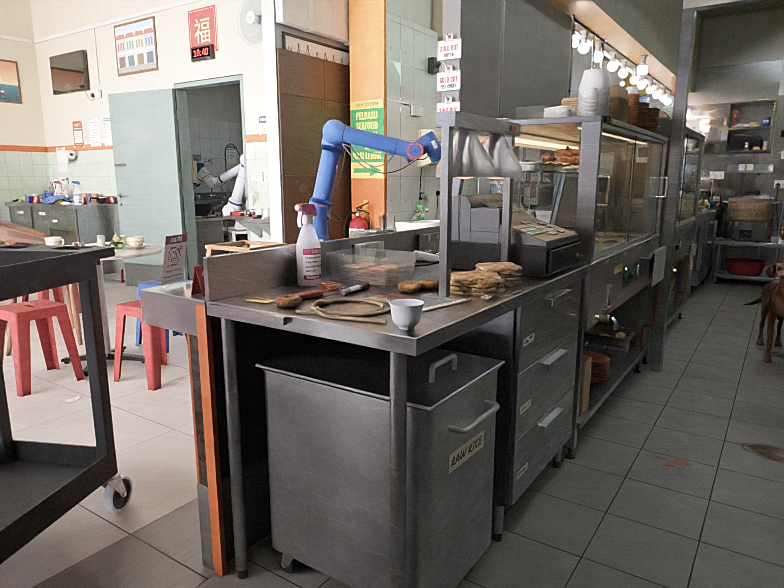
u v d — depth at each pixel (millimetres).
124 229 6291
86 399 3138
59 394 3210
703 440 2650
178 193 5856
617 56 4695
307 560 1630
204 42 5351
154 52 5772
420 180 5151
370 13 4524
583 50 3887
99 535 1943
